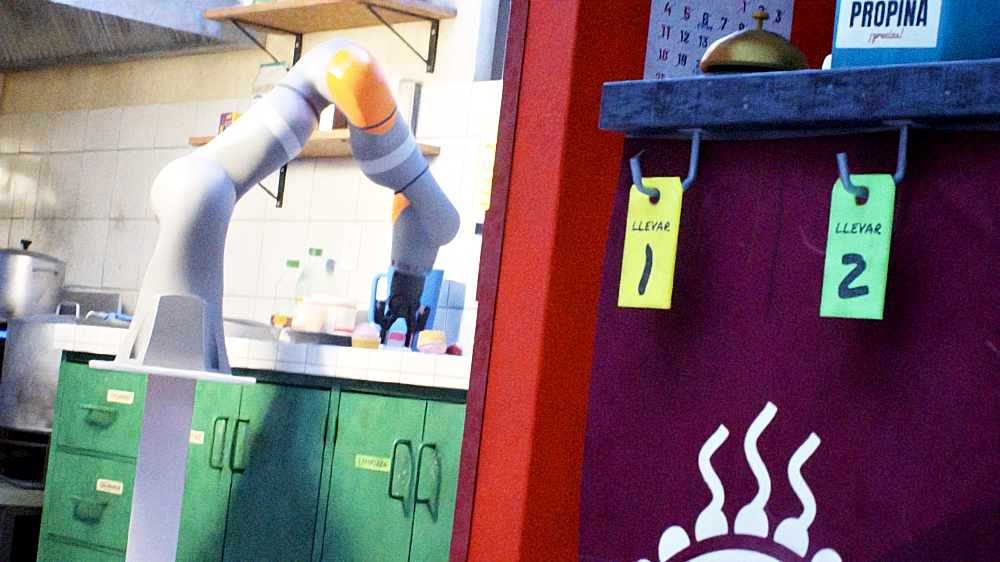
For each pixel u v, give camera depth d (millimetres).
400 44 5612
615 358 1645
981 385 1386
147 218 6435
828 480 1471
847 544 1451
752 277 1549
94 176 6698
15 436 5861
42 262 6356
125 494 5315
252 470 4921
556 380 3250
